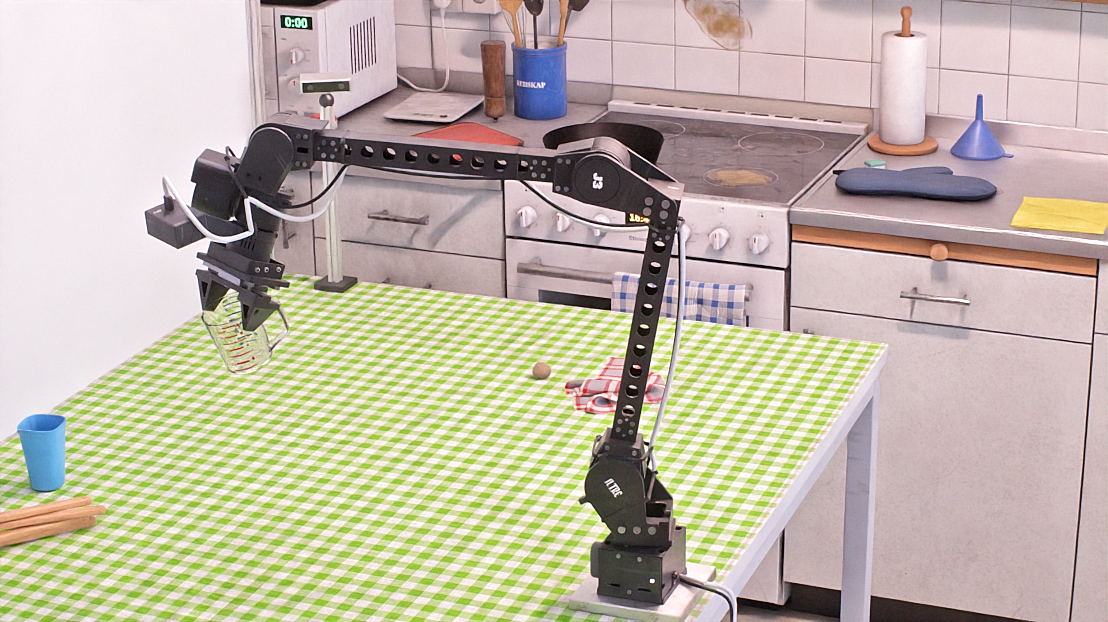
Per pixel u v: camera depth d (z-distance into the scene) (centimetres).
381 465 321.7
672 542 275.1
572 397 345.0
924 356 419.0
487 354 363.4
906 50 447.1
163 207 262.7
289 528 302.0
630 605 275.0
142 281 366.3
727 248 427.7
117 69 351.5
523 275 447.9
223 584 286.2
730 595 277.4
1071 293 402.7
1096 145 451.2
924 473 426.9
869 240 416.2
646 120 482.0
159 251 370.4
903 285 416.2
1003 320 410.0
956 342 415.4
